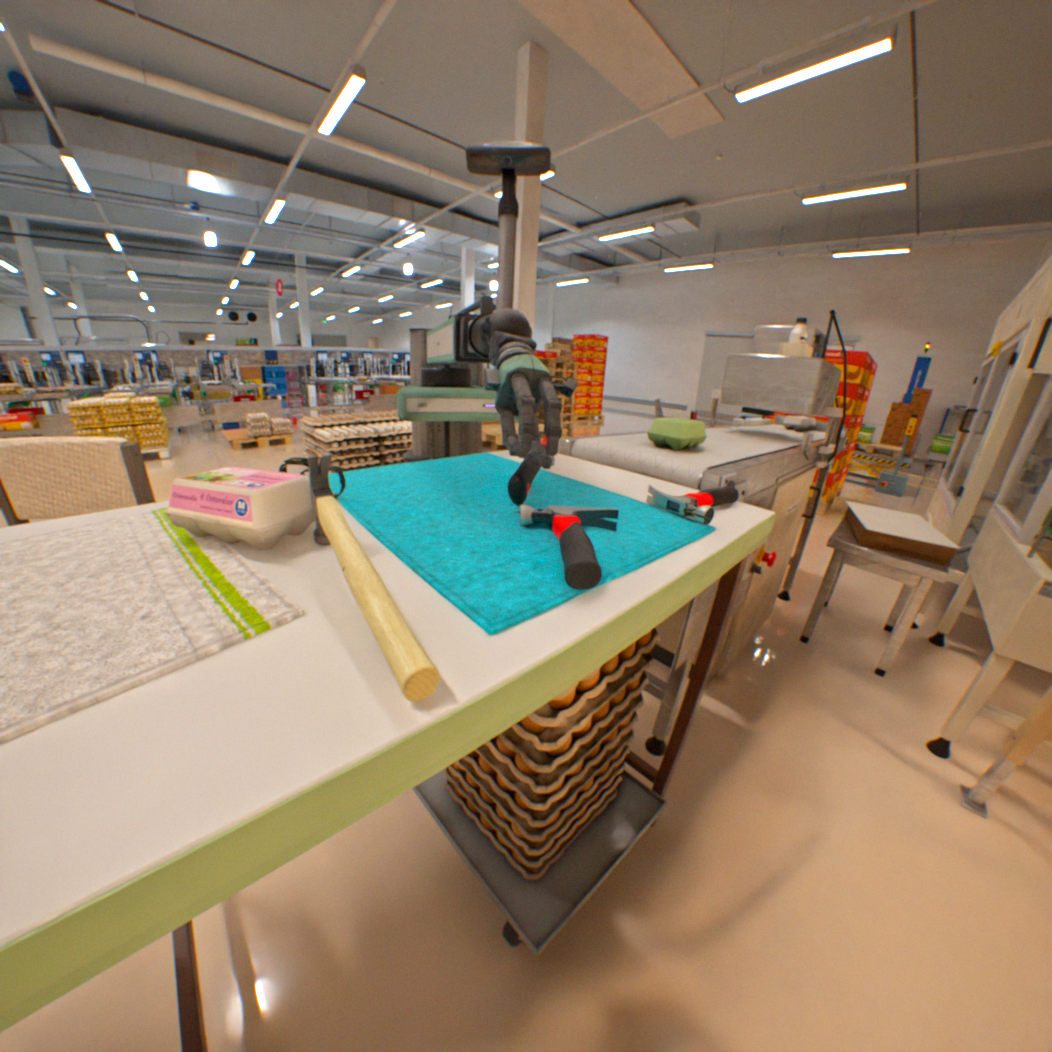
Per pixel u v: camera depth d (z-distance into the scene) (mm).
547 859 678
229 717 196
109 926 116
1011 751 818
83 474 932
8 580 287
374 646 266
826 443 1350
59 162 5309
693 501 554
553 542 443
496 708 245
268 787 162
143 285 14733
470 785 726
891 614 1689
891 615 1690
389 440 2141
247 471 422
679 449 924
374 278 16216
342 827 188
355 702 218
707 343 12761
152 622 257
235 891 153
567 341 14331
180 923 138
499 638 286
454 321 739
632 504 589
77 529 398
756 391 1296
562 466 819
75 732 171
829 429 1331
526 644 281
